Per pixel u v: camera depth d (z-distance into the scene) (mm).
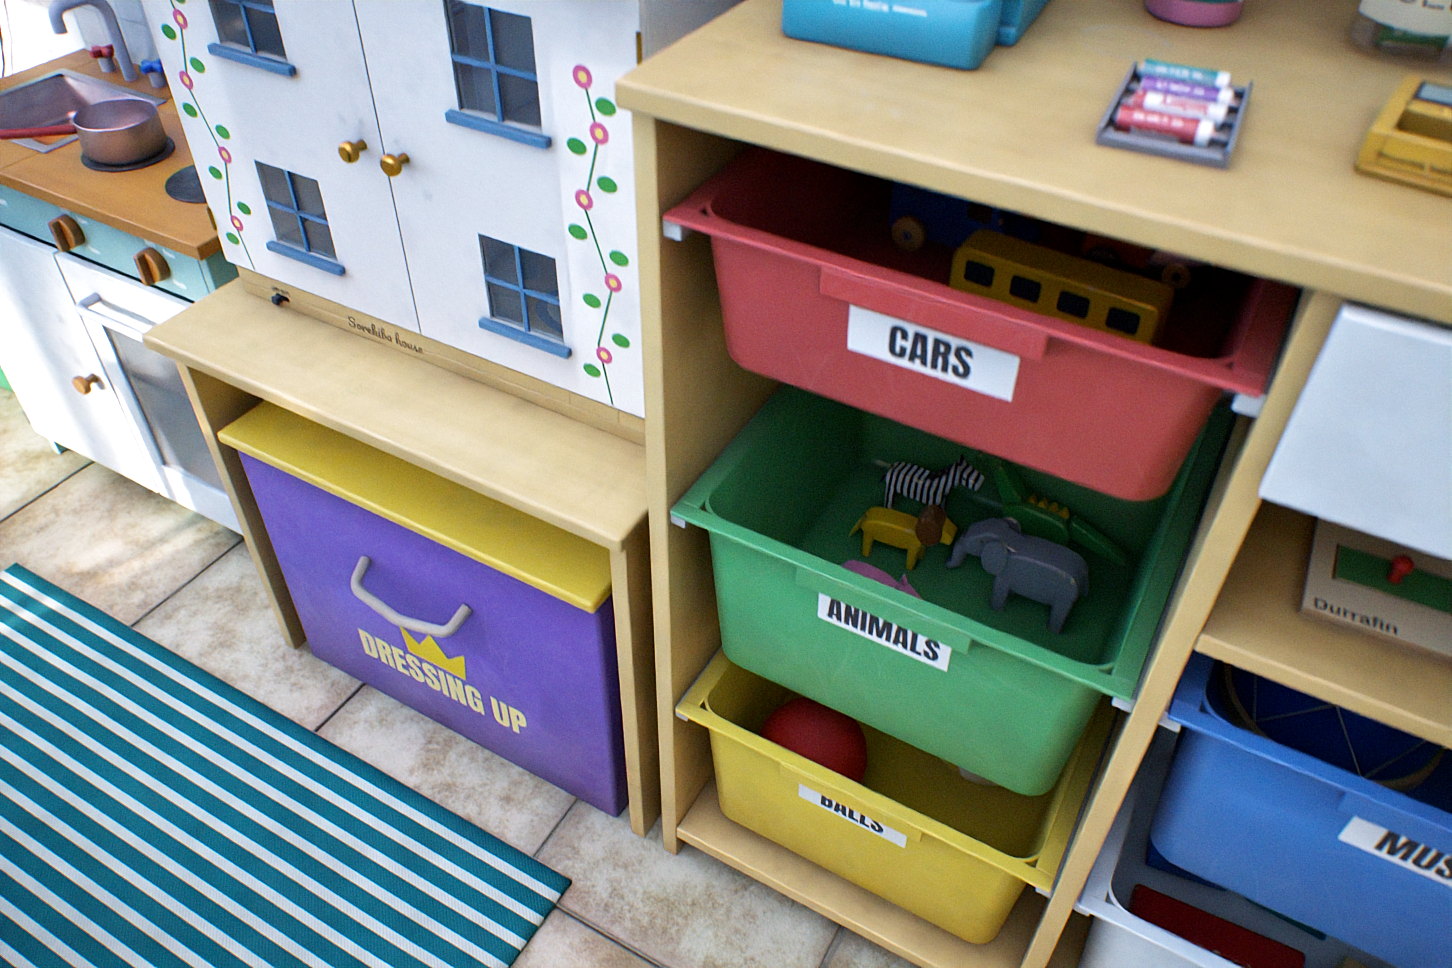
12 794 1271
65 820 1247
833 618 875
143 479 1586
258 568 1345
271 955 1137
